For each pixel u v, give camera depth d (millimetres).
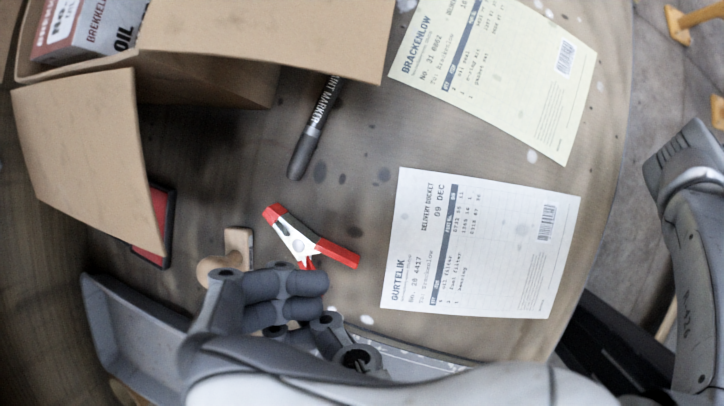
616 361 450
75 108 105
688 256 92
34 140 125
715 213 86
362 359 104
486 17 218
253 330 120
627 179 979
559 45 213
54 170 134
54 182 141
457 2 218
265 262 285
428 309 275
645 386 330
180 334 267
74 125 111
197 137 269
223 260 230
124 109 102
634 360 390
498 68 227
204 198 280
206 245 290
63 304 272
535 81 225
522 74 225
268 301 130
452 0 218
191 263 297
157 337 326
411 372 273
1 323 149
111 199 133
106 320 331
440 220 259
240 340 56
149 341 331
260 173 269
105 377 357
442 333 280
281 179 268
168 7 84
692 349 60
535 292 261
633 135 936
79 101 102
